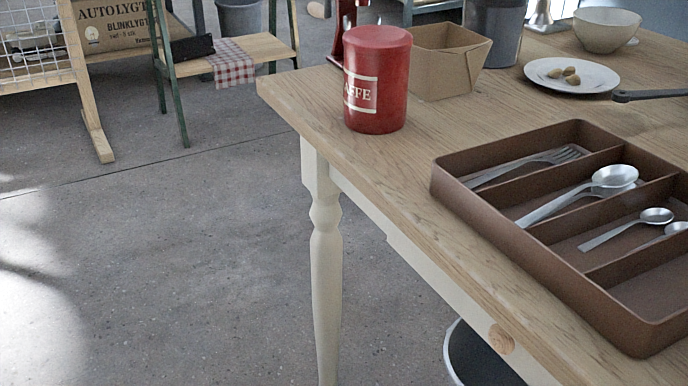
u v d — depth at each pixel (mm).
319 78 1005
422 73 907
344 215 2004
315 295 1179
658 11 2299
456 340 1234
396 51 770
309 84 984
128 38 2745
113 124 2566
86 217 1994
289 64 3152
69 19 2181
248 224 1961
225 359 1487
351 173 775
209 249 1852
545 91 961
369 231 1930
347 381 1431
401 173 749
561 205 661
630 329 488
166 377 1441
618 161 741
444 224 659
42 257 1819
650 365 494
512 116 884
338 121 870
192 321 1596
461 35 967
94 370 1458
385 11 3947
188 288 1704
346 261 1804
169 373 1451
